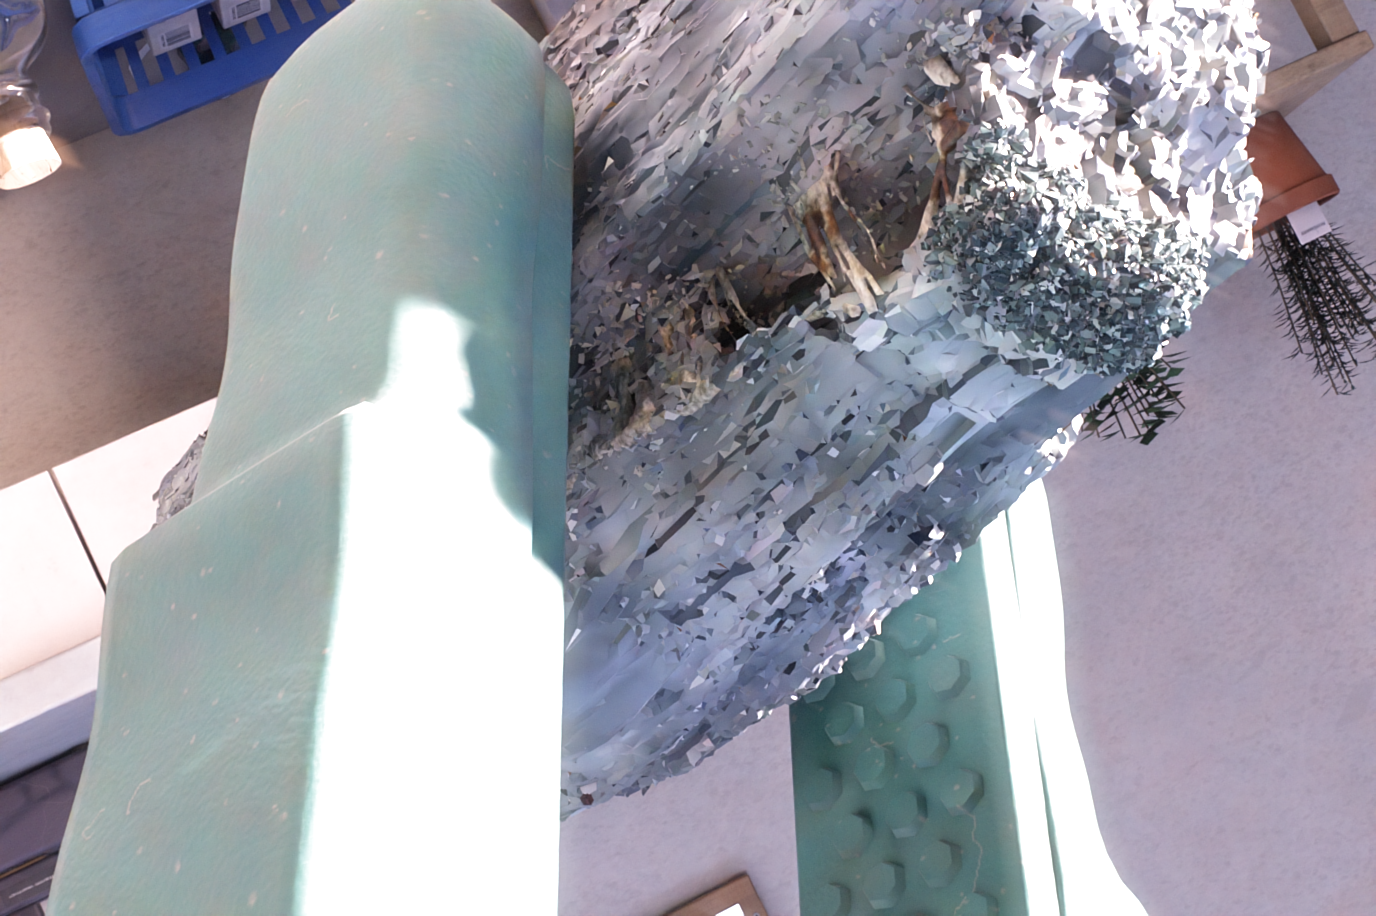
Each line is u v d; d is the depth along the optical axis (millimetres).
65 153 2099
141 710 95
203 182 2115
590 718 128
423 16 115
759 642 128
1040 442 122
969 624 137
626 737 133
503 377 103
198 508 99
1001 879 126
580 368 121
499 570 96
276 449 102
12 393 2051
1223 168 117
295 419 102
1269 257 2099
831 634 130
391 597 90
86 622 1518
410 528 93
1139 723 2168
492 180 110
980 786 130
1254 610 2208
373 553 91
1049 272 100
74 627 1516
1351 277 2082
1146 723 2169
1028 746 132
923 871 129
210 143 2123
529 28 2194
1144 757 2163
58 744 1713
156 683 95
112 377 2069
